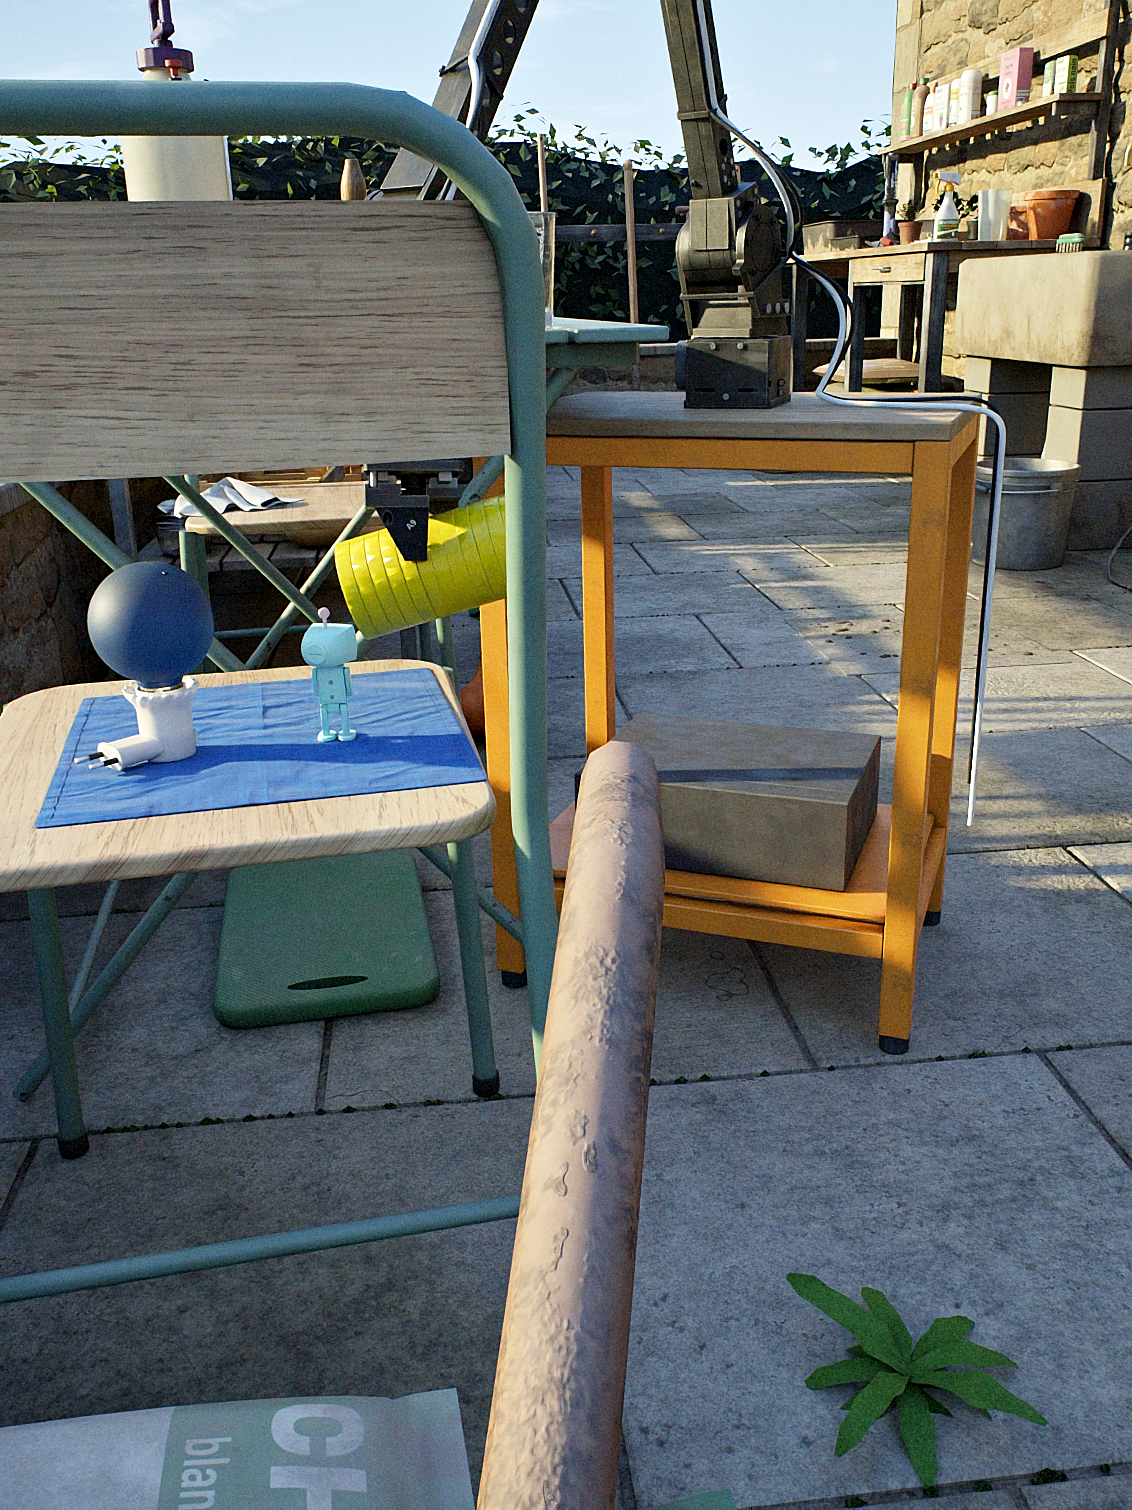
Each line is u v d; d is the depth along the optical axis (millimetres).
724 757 1457
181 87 563
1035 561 3539
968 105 5134
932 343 4526
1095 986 1453
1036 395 4274
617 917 391
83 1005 1258
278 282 600
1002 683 2558
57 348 586
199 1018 1434
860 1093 1272
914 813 1241
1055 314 3686
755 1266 1050
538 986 786
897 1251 1063
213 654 1194
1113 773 2079
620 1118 352
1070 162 4699
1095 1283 1024
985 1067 1309
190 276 588
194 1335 994
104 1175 1179
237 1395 939
